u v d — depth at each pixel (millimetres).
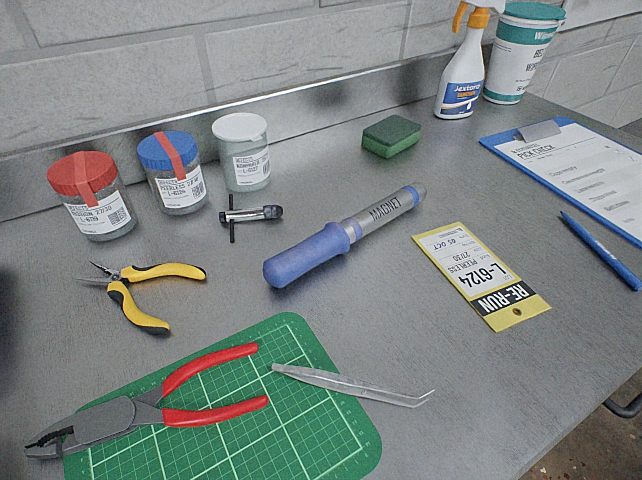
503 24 709
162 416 322
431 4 723
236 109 600
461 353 380
